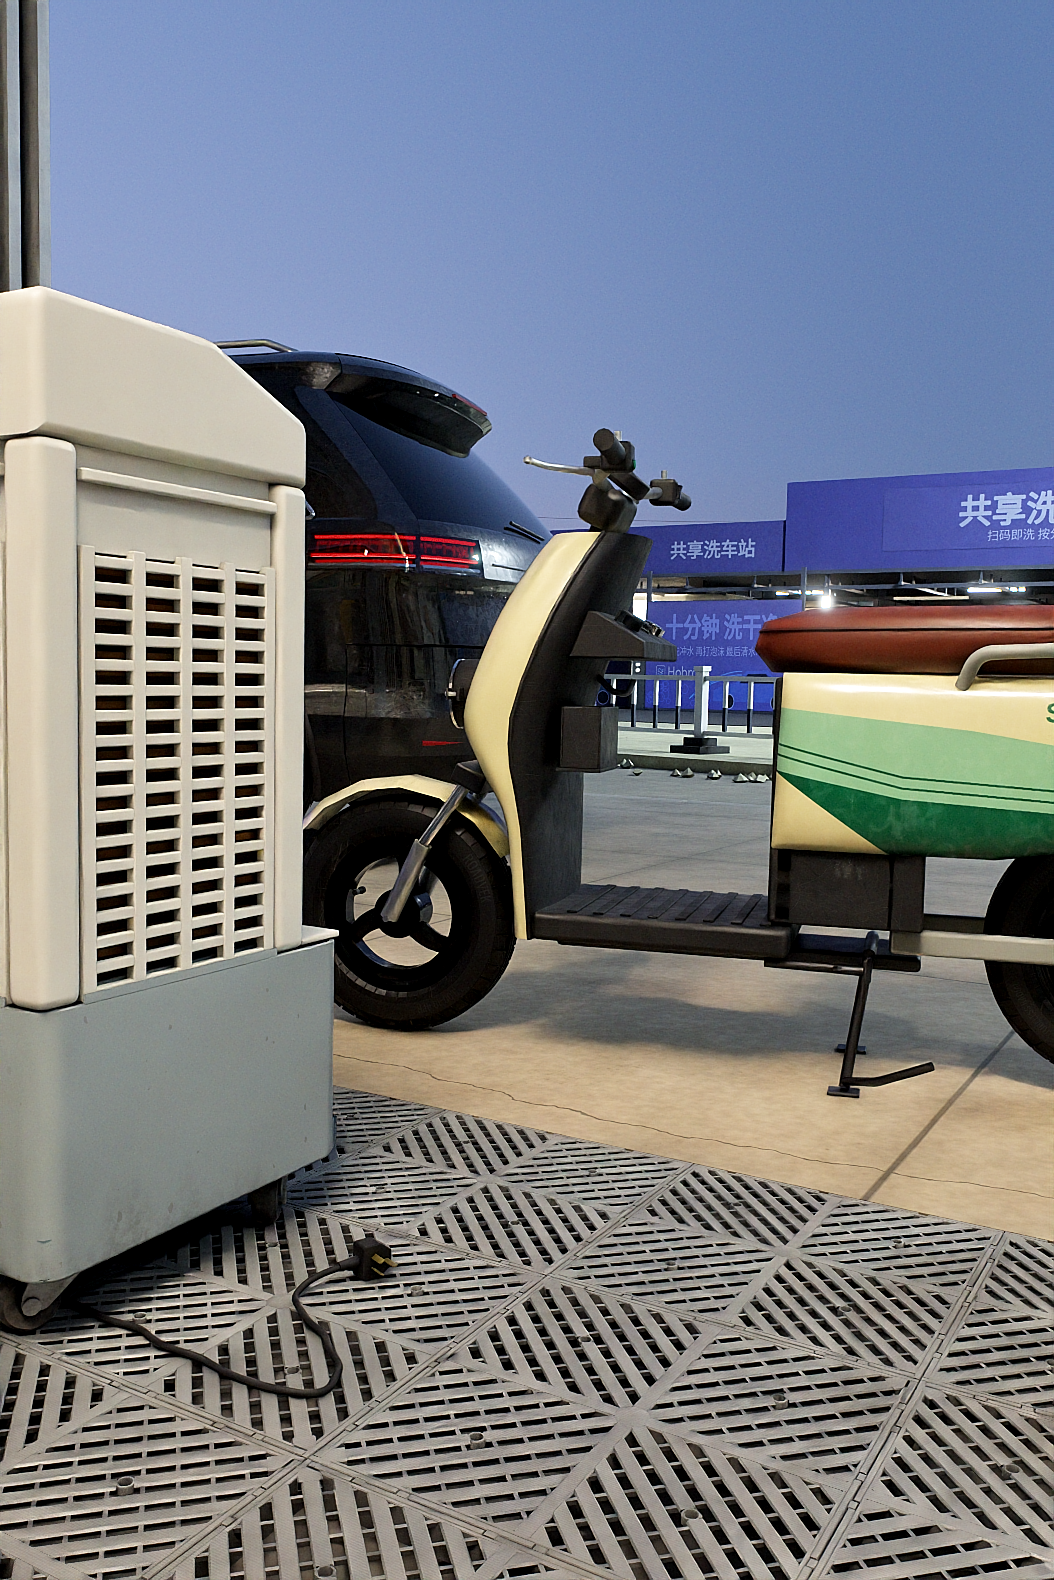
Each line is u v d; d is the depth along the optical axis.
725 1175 1.744
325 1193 1.655
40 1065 1.221
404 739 4.095
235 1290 1.391
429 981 2.391
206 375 1.337
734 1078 2.171
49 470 1.179
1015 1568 0.977
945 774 1.981
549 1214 1.604
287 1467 1.082
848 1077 2.089
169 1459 1.090
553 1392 1.204
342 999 2.435
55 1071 1.227
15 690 1.198
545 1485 1.066
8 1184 1.242
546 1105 2.014
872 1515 1.046
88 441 1.223
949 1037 2.454
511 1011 2.578
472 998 2.375
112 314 1.232
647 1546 0.993
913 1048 2.374
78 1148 1.252
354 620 4.069
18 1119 1.230
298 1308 1.340
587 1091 2.086
